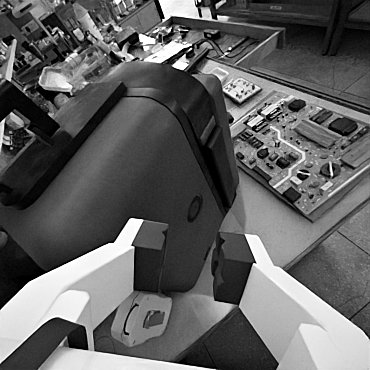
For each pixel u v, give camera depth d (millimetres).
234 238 65
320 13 1548
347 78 1461
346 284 878
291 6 1689
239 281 57
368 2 1424
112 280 51
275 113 480
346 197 355
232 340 920
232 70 686
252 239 65
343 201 353
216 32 982
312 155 399
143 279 59
